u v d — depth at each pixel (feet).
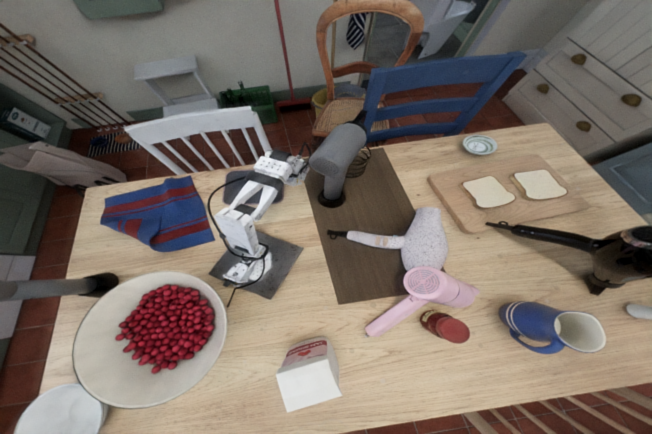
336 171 1.123
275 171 1.069
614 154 4.511
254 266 1.644
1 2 3.402
